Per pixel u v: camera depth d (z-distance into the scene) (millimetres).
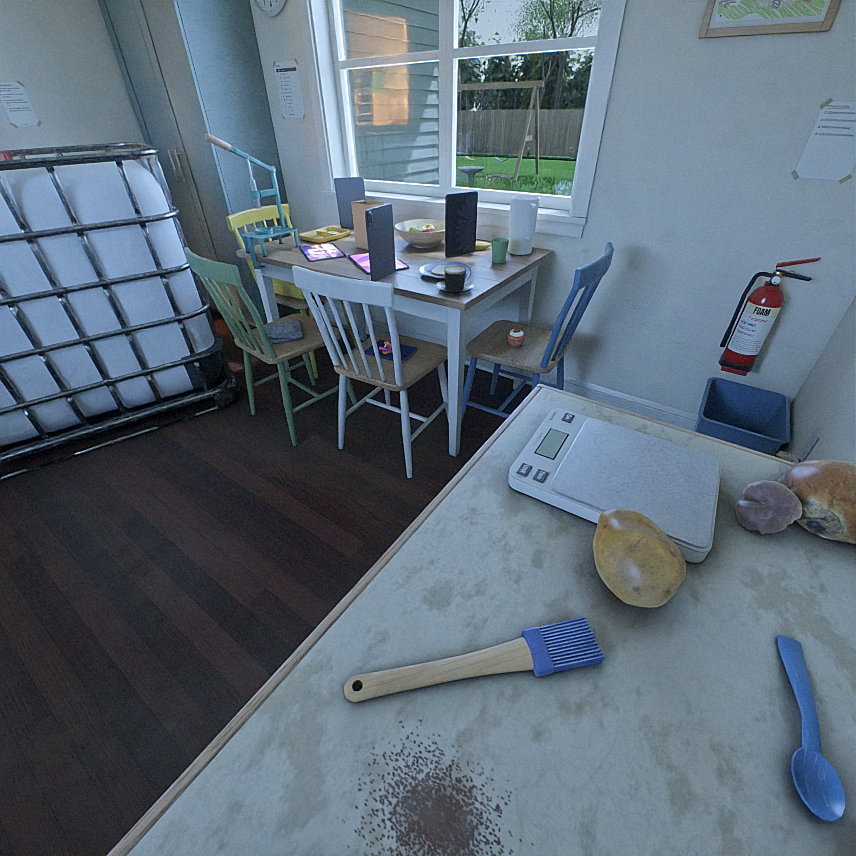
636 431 543
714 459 498
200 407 2260
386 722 308
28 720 1080
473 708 314
